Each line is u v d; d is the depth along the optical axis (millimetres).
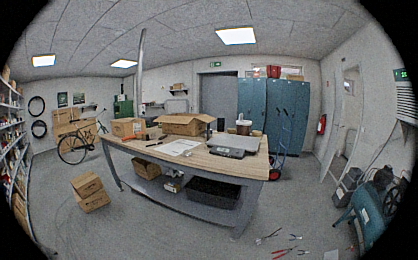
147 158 835
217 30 1505
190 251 649
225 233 854
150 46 2073
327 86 1782
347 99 1783
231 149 756
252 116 2512
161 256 558
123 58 2458
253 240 729
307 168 1843
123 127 1020
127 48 1940
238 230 692
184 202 1068
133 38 1574
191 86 3449
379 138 457
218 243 740
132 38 1565
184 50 2504
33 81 1124
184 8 950
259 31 1443
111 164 1240
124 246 566
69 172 1432
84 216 728
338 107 1248
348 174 798
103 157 2268
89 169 1707
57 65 1338
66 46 902
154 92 4047
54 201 665
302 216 867
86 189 881
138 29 1310
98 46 1454
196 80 3333
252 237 767
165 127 1244
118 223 824
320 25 718
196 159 703
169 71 3607
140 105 1634
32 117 1404
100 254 360
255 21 1167
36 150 1572
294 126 2202
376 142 506
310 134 2478
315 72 2039
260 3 730
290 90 2062
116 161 2169
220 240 774
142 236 743
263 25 1233
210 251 652
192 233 860
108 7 557
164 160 763
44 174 1036
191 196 1070
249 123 1051
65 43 803
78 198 785
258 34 1552
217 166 624
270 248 593
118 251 485
